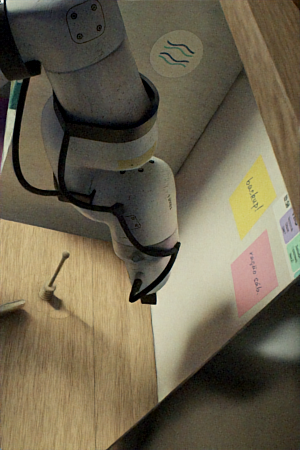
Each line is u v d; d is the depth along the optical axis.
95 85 0.464
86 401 0.755
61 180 0.535
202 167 0.795
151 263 0.620
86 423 0.736
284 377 0.266
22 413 0.723
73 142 0.533
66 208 0.955
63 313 0.832
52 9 0.420
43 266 0.876
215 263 0.705
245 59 0.273
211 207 0.745
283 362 0.269
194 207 0.797
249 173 0.661
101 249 0.928
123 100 0.481
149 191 0.564
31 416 0.723
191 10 0.658
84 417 0.740
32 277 0.858
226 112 0.750
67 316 0.831
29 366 0.766
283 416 0.260
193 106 0.770
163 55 0.709
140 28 0.683
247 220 0.647
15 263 0.867
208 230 0.741
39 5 0.421
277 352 0.275
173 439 0.366
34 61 0.507
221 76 0.727
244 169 0.675
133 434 0.433
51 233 0.922
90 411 0.748
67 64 0.452
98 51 0.443
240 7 0.288
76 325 0.825
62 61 0.451
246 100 0.700
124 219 0.585
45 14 0.423
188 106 0.770
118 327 0.842
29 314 0.817
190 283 0.765
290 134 0.224
